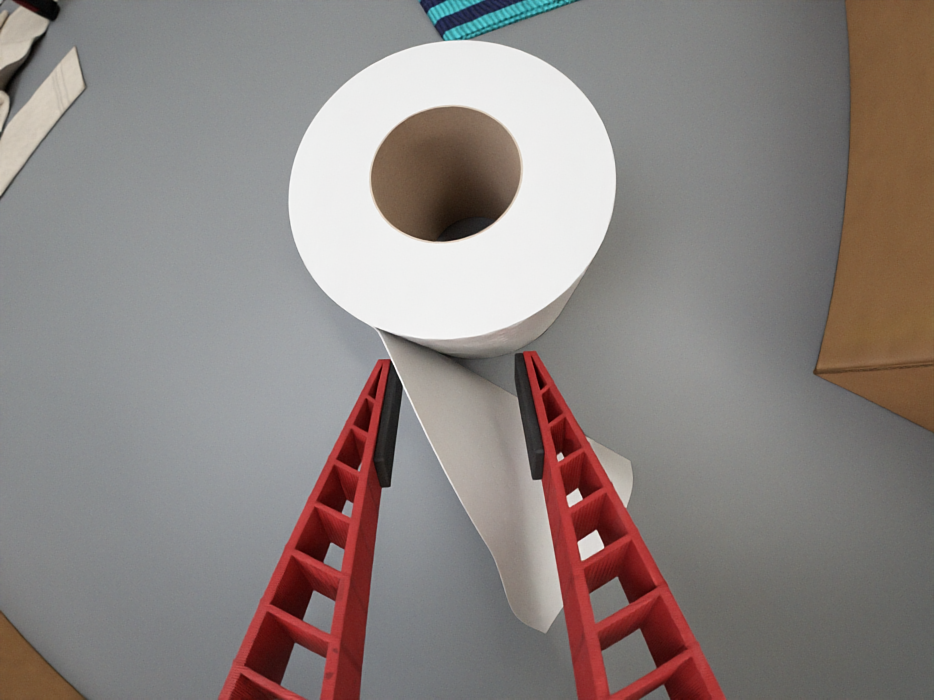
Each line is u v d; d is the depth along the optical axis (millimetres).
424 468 153
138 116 184
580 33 161
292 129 171
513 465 109
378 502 83
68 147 190
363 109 92
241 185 171
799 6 151
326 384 159
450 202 142
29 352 181
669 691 50
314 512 71
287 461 158
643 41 158
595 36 160
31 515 173
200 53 183
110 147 185
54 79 197
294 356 161
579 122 87
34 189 192
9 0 242
